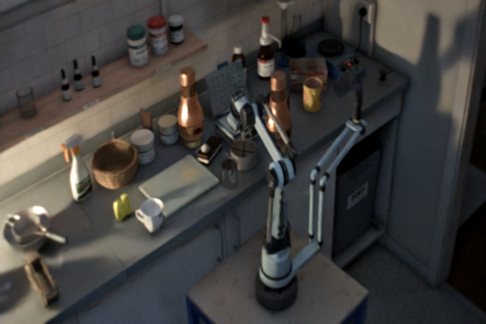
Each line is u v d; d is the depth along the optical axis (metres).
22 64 2.238
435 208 3.048
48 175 2.470
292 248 2.351
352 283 2.211
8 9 2.131
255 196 2.474
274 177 1.855
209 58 2.852
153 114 2.731
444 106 2.803
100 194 2.383
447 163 2.878
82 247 2.175
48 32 2.265
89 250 2.163
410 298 3.169
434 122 2.883
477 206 3.389
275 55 3.122
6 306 1.984
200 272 2.409
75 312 2.006
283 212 1.977
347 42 3.201
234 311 2.140
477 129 4.222
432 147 2.941
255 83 2.933
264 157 2.514
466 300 3.135
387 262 3.360
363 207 3.219
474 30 2.530
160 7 2.568
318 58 2.887
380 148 3.099
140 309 2.251
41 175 2.447
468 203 3.410
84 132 2.529
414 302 3.148
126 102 2.621
